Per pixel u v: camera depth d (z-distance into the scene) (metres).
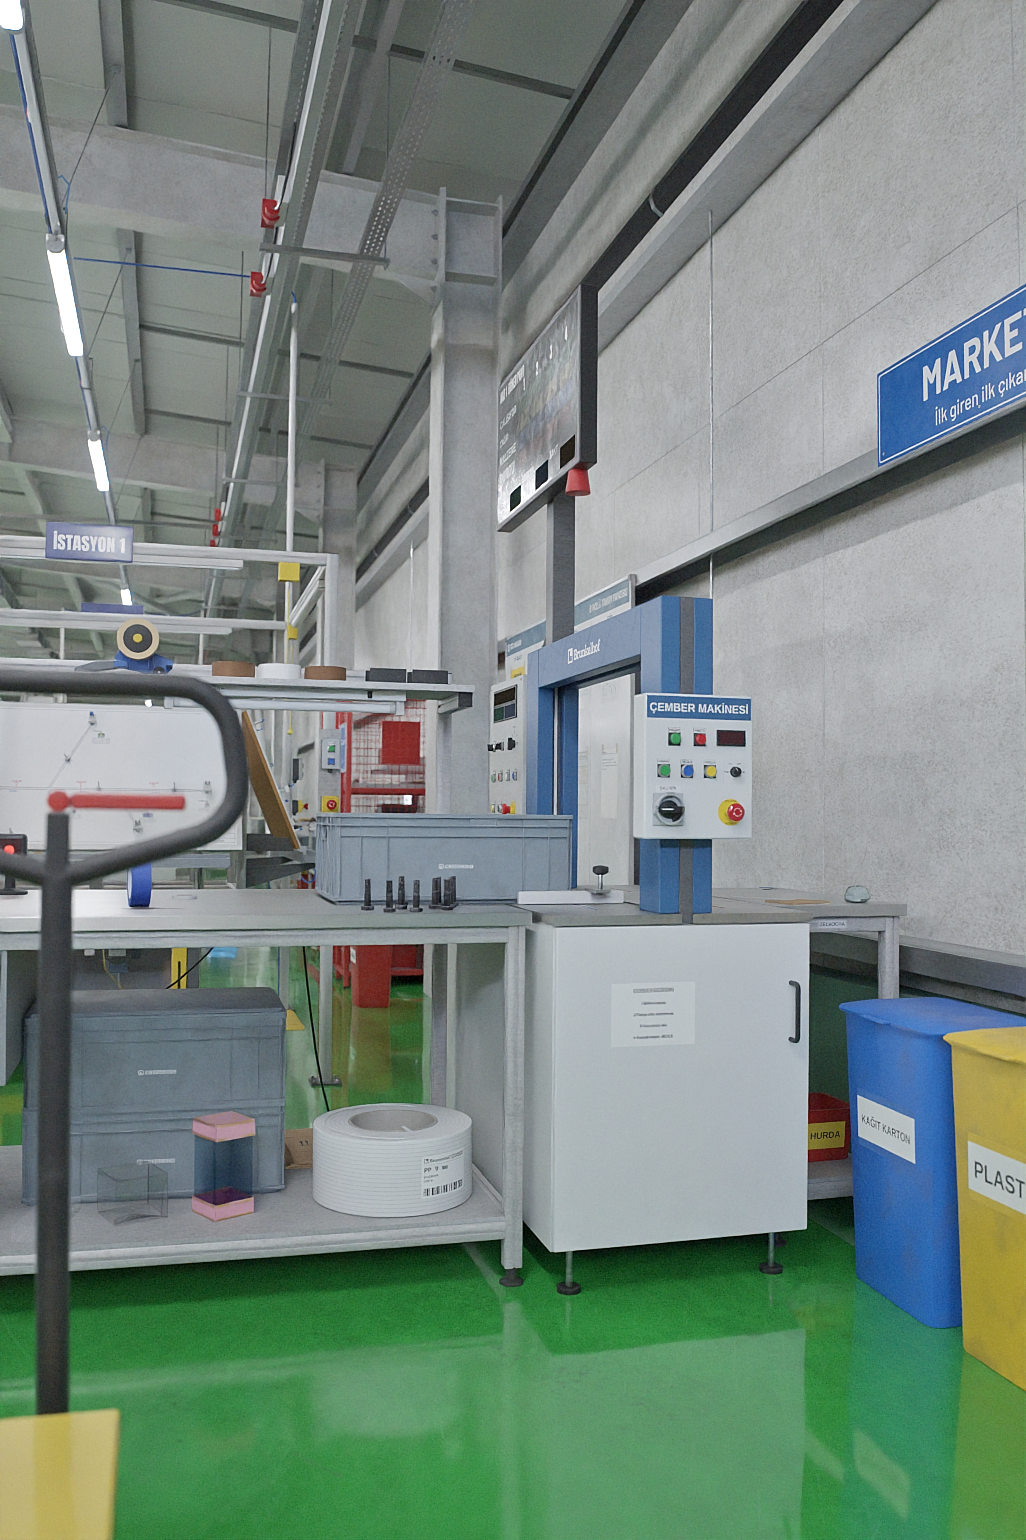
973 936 3.196
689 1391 2.293
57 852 1.281
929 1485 1.956
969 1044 2.427
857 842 3.753
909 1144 2.646
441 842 3.044
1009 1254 2.327
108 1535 1.011
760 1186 2.843
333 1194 2.836
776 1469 2.010
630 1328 2.581
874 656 3.679
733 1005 2.838
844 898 3.384
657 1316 2.645
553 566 4.238
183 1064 2.917
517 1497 1.923
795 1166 2.867
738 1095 2.835
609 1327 2.586
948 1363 2.407
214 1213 2.747
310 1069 5.181
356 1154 2.806
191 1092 2.920
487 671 7.459
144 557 4.793
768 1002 2.861
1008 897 3.063
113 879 8.502
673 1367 2.395
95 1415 1.217
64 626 6.475
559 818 3.117
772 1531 1.829
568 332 3.907
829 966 3.898
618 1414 2.202
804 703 4.087
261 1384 2.302
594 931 2.756
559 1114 2.722
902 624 3.539
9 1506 1.047
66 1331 1.272
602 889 3.042
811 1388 2.304
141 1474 1.971
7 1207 2.814
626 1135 2.761
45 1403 1.257
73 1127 2.848
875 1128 2.783
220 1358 2.411
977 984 2.920
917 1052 2.613
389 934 2.771
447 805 3.665
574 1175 2.727
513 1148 2.830
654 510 5.400
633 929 2.780
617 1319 2.628
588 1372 2.372
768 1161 2.850
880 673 3.646
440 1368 2.383
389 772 9.781
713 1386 2.313
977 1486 1.950
